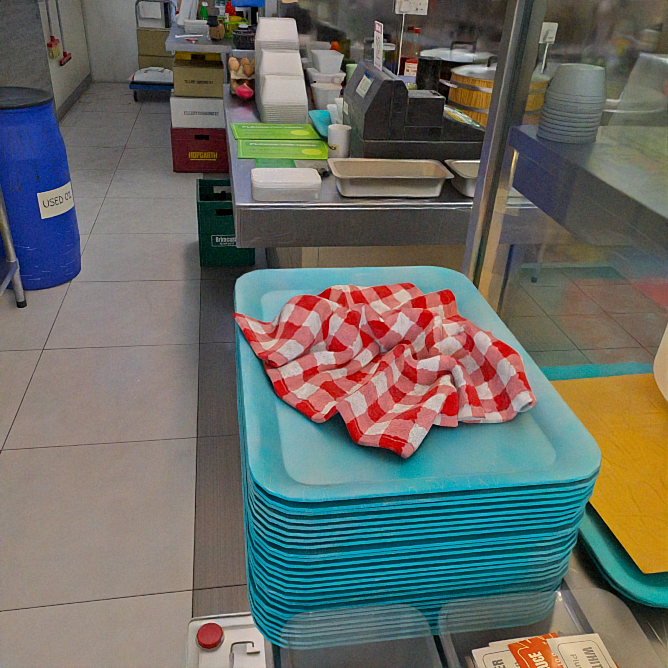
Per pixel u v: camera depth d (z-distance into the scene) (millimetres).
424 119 1851
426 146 1884
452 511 525
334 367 668
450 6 3029
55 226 2893
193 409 2289
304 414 606
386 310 779
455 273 863
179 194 4224
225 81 7437
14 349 2555
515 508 539
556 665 512
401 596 574
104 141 5202
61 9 5935
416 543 540
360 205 1700
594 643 531
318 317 682
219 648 1155
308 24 2968
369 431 579
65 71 5973
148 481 1973
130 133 5468
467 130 1888
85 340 2640
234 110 2566
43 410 2240
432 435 594
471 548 558
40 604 1597
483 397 640
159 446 2112
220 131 4506
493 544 563
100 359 2528
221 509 1891
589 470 540
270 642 614
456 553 554
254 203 1655
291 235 1711
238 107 2617
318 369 662
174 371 2484
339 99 2298
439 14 3038
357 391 592
